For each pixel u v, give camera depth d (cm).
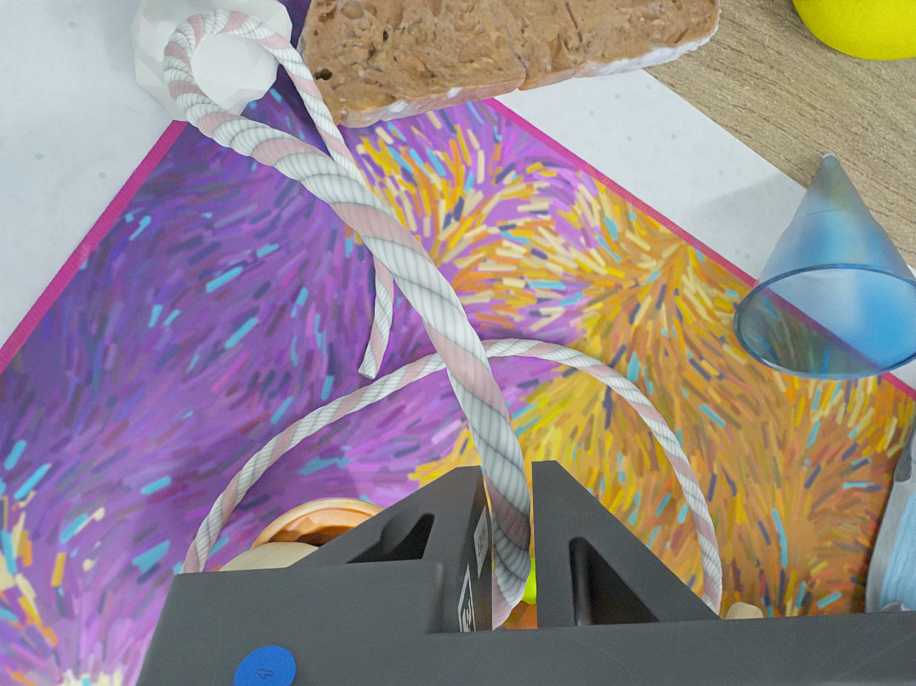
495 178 32.4
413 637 8.3
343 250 30.3
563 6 32.8
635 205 33.9
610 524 12.2
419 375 29.8
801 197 36.4
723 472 33.2
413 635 8.4
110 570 26.7
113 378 27.5
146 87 26.5
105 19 29.3
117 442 27.3
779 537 33.5
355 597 8.8
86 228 28.1
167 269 28.5
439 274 12.1
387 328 29.7
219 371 28.5
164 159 29.0
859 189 37.2
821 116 37.2
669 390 33.1
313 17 29.4
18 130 28.0
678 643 7.9
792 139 36.6
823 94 37.4
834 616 7.9
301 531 24.5
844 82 37.8
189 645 8.6
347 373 29.7
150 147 29.1
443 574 9.0
